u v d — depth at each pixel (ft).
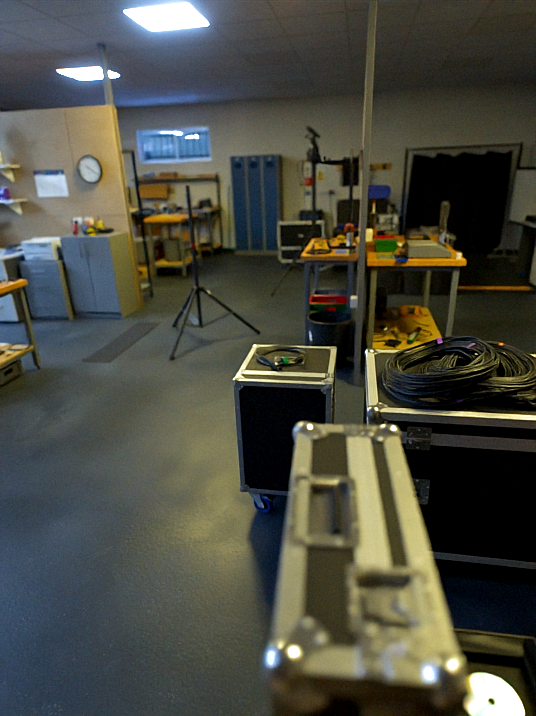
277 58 17.876
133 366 12.770
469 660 3.487
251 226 28.961
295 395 6.144
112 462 8.486
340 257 11.912
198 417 9.950
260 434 6.480
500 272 22.233
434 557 5.612
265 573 6.014
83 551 6.482
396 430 2.994
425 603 1.817
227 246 31.404
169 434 9.336
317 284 15.377
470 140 26.444
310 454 2.797
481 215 27.084
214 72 19.906
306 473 2.623
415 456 5.134
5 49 15.380
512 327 14.709
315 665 1.604
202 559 6.270
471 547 5.465
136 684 4.760
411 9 12.935
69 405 10.695
